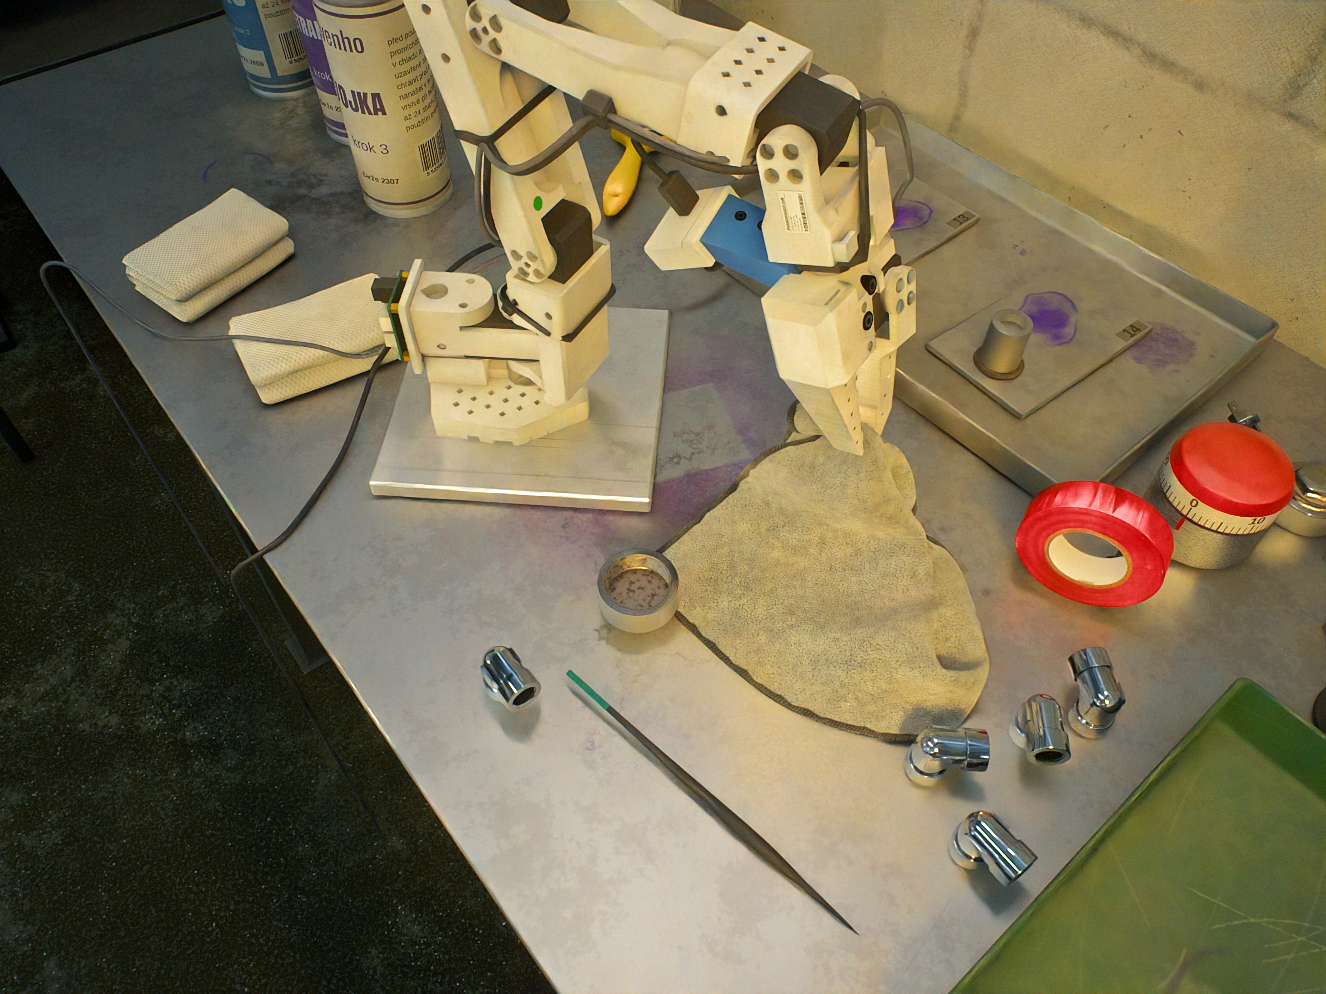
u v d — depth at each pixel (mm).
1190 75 657
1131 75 688
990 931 443
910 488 556
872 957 436
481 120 449
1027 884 456
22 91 851
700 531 567
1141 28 667
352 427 606
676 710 507
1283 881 454
